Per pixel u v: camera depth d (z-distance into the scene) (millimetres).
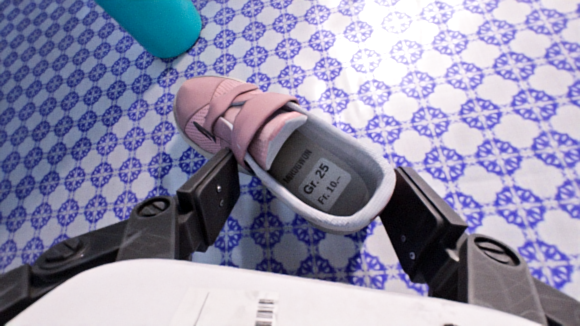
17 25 283
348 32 170
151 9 158
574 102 124
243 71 181
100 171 183
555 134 121
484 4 153
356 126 147
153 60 209
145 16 160
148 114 190
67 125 208
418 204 69
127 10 153
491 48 143
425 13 161
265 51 182
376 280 119
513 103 130
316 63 168
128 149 183
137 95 200
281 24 187
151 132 183
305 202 119
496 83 136
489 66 140
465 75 141
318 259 128
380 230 126
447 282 57
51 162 198
